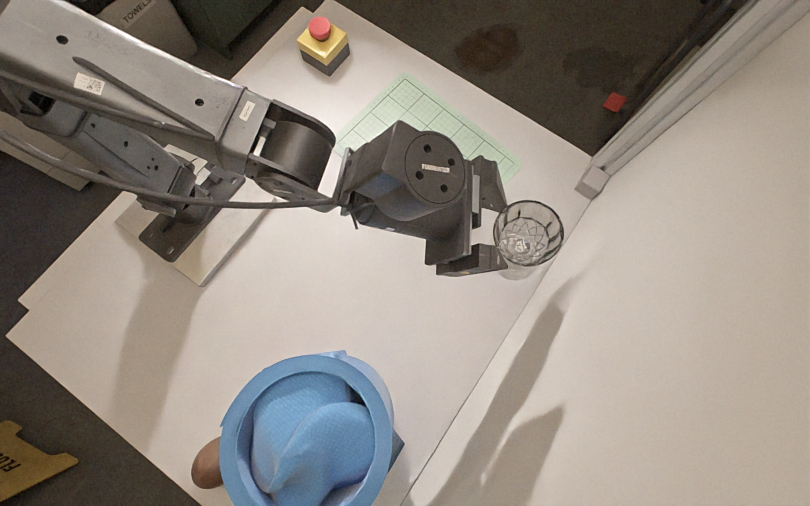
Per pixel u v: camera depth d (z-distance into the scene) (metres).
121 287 0.668
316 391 0.462
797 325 0.168
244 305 0.664
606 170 0.694
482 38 1.789
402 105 0.762
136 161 0.469
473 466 0.416
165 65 0.300
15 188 1.569
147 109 0.292
